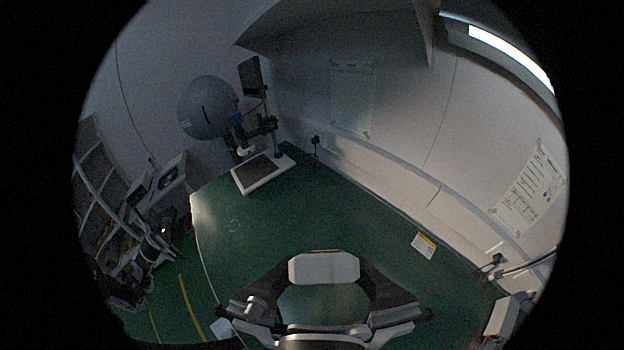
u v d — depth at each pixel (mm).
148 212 859
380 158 460
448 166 315
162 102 705
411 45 212
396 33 214
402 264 392
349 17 254
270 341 52
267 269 409
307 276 102
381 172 488
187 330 435
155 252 155
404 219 513
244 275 387
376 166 492
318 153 809
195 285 815
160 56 418
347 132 564
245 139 595
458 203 296
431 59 200
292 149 895
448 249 388
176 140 1007
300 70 543
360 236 485
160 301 521
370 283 109
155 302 473
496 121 148
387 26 214
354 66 369
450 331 161
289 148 906
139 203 594
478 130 200
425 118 307
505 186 172
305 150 903
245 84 509
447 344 126
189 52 631
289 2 159
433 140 320
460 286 270
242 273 392
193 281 838
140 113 548
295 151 877
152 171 886
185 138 1081
